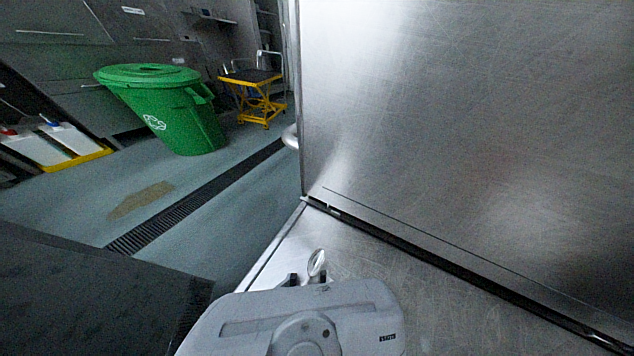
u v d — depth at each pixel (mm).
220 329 116
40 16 887
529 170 119
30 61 912
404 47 105
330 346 112
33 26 880
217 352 99
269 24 2501
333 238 267
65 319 286
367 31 107
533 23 78
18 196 956
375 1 97
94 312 326
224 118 2085
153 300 454
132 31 1187
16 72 927
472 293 235
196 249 885
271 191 1278
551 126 99
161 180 1198
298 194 1296
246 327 120
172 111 1140
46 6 891
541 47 82
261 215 1103
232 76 1621
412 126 135
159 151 1432
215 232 970
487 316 216
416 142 143
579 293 175
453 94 109
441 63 102
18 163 1006
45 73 962
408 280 235
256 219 1075
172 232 933
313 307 138
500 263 198
